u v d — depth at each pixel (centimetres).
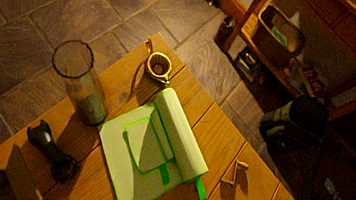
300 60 159.4
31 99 117.3
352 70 136.3
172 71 60.0
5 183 38.3
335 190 148.5
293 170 146.5
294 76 142.8
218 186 51.0
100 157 46.2
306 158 153.4
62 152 41.9
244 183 53.1
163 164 48.8
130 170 46.6
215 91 153.9
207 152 53.5
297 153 152.9
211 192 50.0
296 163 149.7
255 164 56.0
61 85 124.7
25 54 126.0
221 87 156.8
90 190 43.3
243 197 51.6
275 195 54.1
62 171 43.2
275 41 135.2
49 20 138.9
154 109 53.7
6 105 112.9
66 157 40.5
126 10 159.9
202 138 54.6
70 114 47.9
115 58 141.7
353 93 142.8
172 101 49.0
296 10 143.6
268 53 144.8
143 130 50.6
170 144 48.7
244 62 170.1
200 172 43.8
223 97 153.9
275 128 136.8
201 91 60.1
